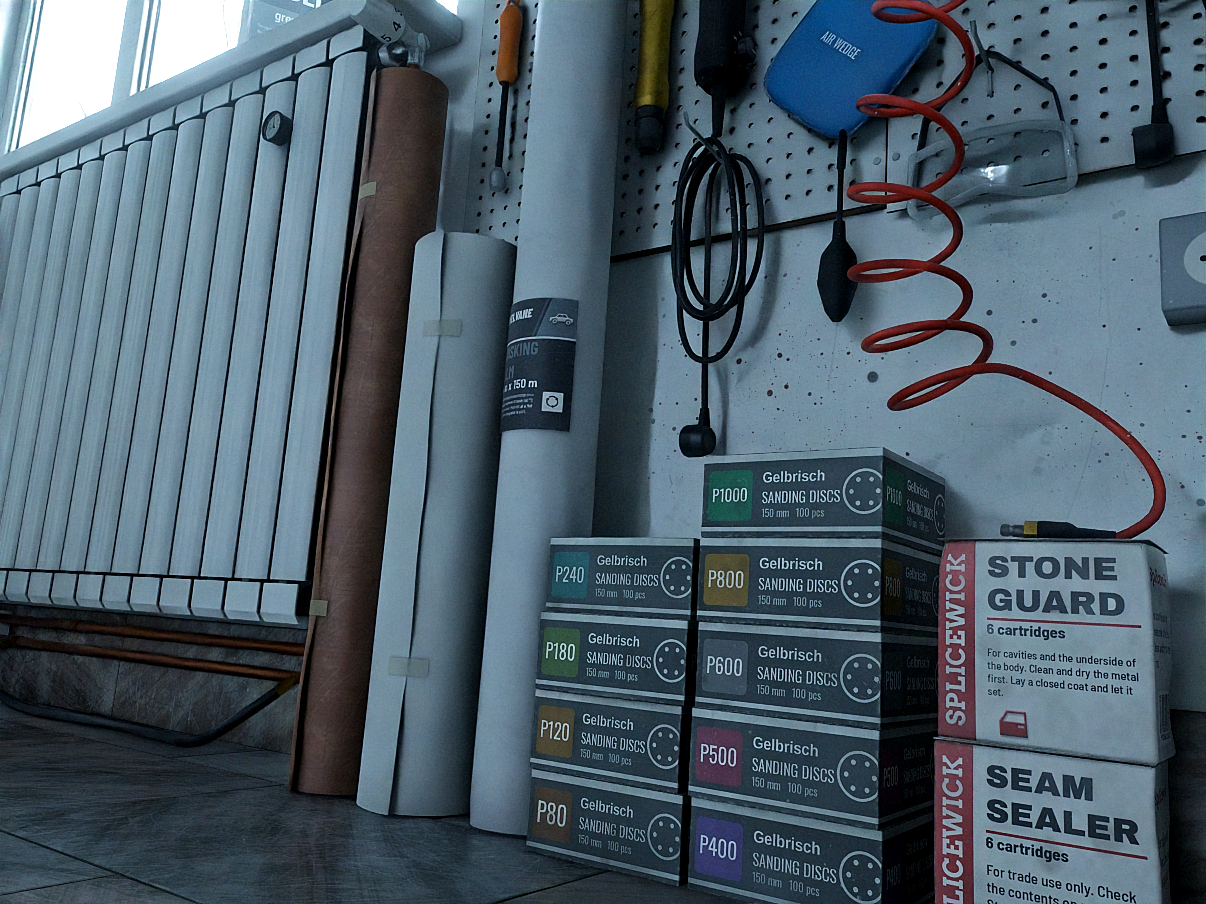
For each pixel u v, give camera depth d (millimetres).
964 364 968
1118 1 927
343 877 800
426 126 1295
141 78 2325
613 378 1218
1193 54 880
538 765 946
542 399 1066
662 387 1173
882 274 885
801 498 834
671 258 1116
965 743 724
